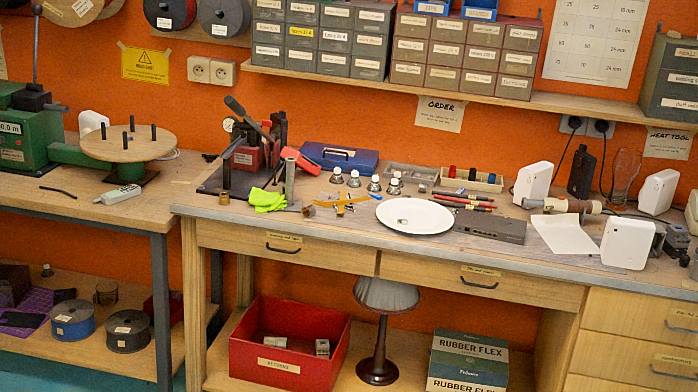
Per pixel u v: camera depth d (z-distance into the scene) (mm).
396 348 2603
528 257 1879
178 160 2503
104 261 2925
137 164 2285
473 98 2141
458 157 2413
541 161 2182
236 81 2467
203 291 2205
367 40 2143
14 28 2569
